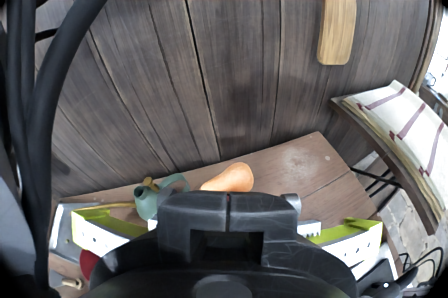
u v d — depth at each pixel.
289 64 0.239
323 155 0.337
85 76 0.153
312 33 0.198
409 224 0.477
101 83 0.173
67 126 0.190
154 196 0.234
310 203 0.261
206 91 0.242
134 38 0.149
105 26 0.120
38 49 0.080
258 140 0.371
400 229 0.507
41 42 0.077
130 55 0.163
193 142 0.317
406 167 0.141
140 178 0.358
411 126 0.179
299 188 0.290
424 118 0.180
